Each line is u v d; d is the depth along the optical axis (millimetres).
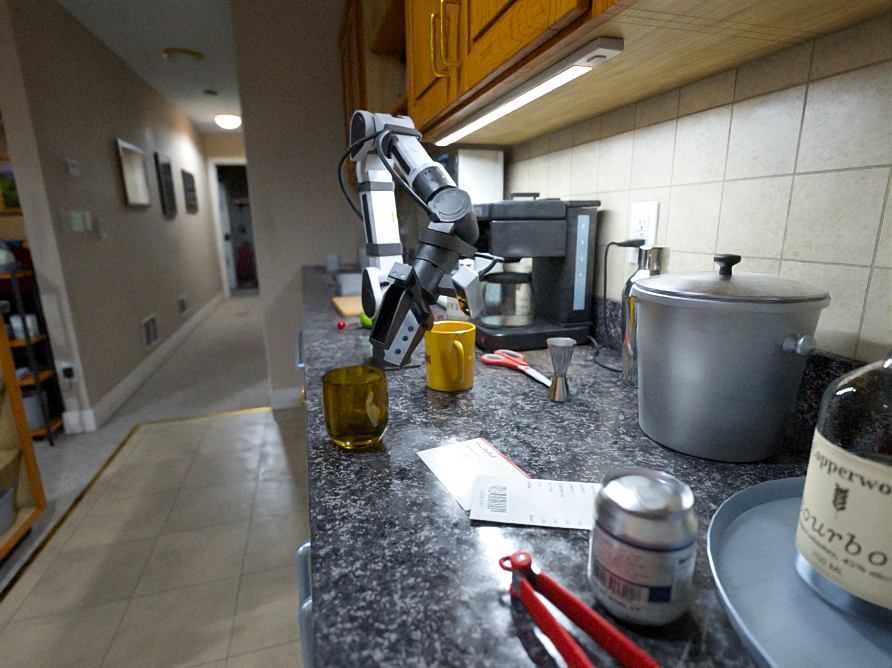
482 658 296
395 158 742
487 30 729
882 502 293
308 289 1897
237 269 8972
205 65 3978
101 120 3291
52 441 2592
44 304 2591
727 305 470
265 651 1340
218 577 1621
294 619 1446
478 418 651
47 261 2552
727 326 480
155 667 1296
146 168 4197
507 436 596
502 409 681
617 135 929
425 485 489
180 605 1505
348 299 1546
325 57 2720
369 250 849
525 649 301
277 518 1939
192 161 6107
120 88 3716
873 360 537
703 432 523
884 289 521
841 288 563
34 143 2425
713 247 733
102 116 3315
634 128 881
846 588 315
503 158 1444
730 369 492
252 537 1824
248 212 9107
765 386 492
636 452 551
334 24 2697
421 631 316
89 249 2938
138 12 2960
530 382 791
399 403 708
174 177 5136
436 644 306
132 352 3503
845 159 548
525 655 297
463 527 421
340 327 1188
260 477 2251
